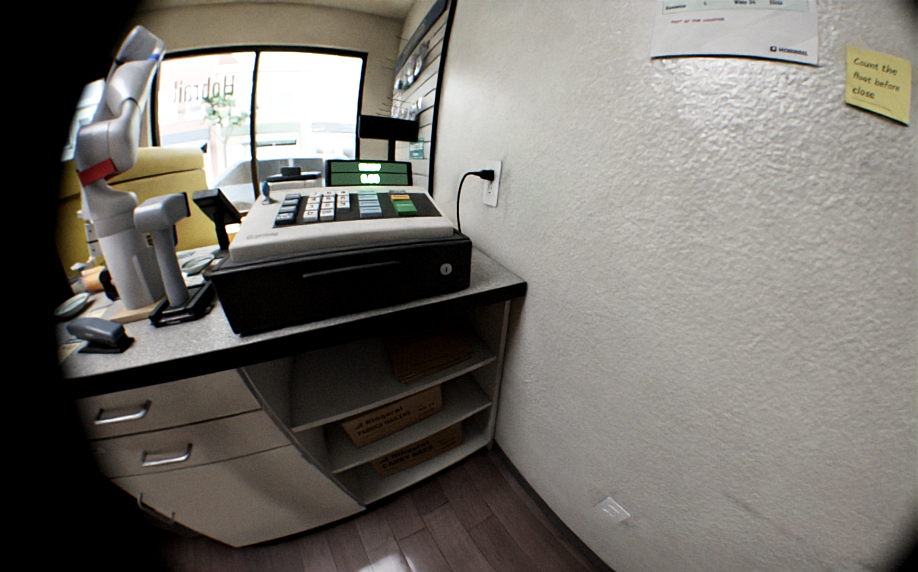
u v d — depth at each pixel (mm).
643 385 345
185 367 126
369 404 435
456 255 399
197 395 151
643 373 343
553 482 604
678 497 296
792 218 169
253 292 200
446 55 698
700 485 266
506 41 444
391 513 576
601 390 415
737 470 222
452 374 576
